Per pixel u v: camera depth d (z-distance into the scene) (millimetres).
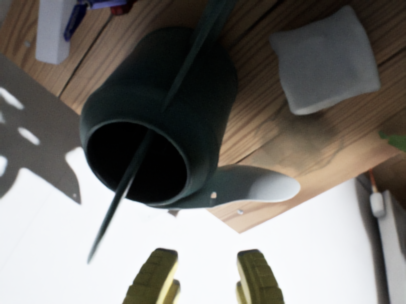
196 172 248
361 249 940
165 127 222
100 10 305
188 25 300
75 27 203
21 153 398
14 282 321
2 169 371
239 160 400
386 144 337
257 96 335
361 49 211
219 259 542
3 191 360
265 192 287
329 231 849
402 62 276
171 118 221
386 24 257
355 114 323
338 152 359
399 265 899
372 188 1112
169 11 294
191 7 288
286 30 284
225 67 294
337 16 228
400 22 253
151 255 242
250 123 359
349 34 214
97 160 285
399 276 877
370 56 210
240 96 339
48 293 340
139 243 456
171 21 301
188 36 286
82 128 246
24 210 368
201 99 237
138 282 215
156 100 217
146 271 225
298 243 722
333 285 739
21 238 350
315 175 387
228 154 394
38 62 360
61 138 451
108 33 321
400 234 1003
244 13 282
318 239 790
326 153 363
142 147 207
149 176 311
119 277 410
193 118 225
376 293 879
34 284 335
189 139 229
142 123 214
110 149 303
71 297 356
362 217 1062
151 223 487
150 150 335
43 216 381
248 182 292
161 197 268
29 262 343
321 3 261
